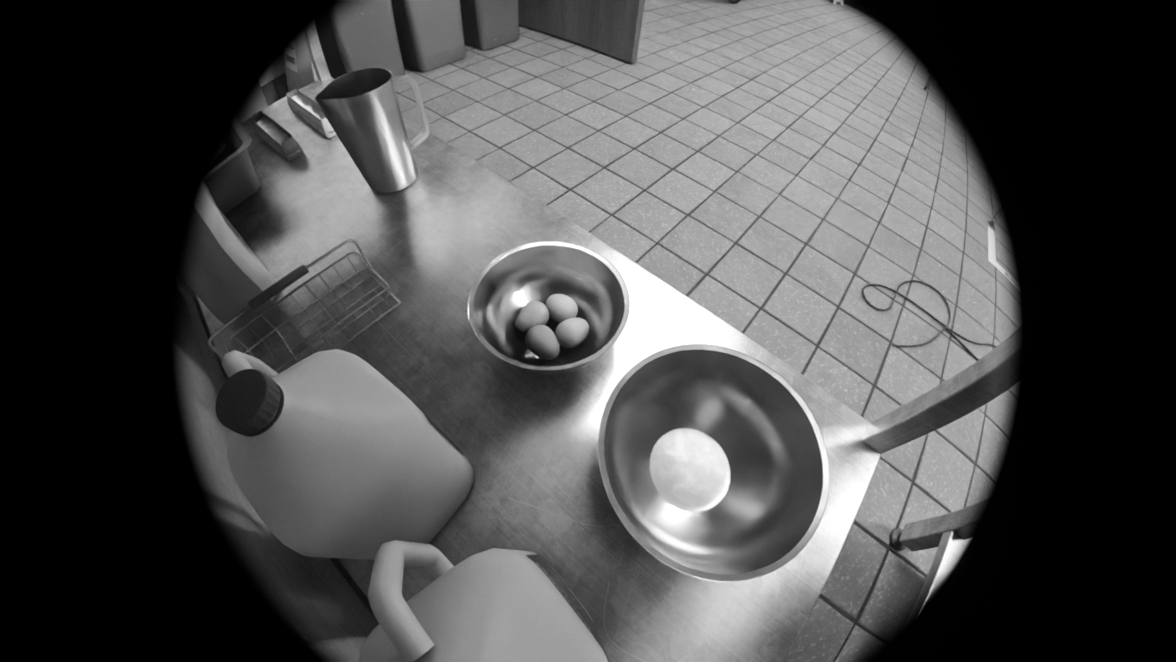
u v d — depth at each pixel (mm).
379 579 190
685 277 924
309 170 764
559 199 1048
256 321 552
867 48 2311
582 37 1640
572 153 1175
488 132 1215
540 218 713
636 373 440
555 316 556
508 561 240
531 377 536
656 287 640
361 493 252
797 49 1979
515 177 1093
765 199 1119
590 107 1346
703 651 372
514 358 522
